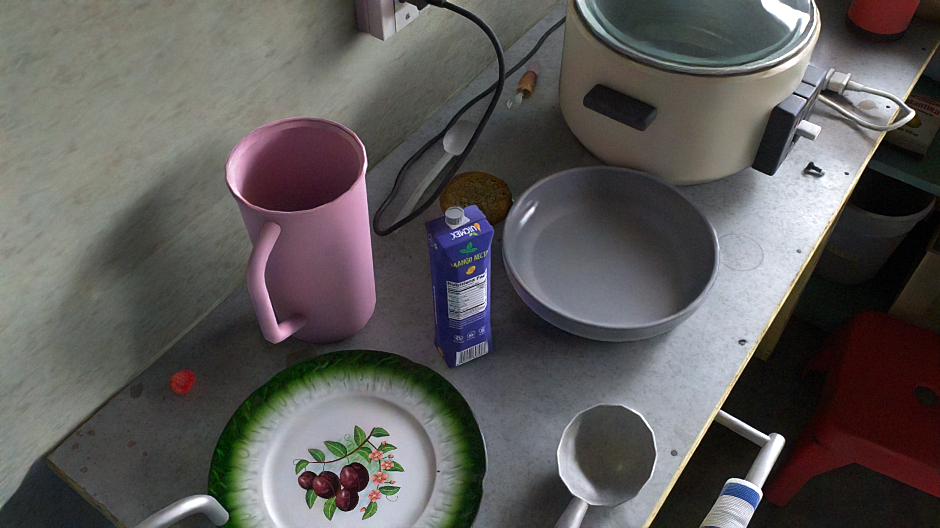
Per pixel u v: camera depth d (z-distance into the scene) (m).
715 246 0.815
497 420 0.745
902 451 1.283
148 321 0.761
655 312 0.807
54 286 0.652
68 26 0.560
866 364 1.384
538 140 0.977
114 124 0.628
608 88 0.835
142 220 0.697
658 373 0.776
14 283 0.619
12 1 0.520
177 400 0.758
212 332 0.805
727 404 1.620
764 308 0.823
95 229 0.660
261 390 0.740
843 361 1.391
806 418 1.601
